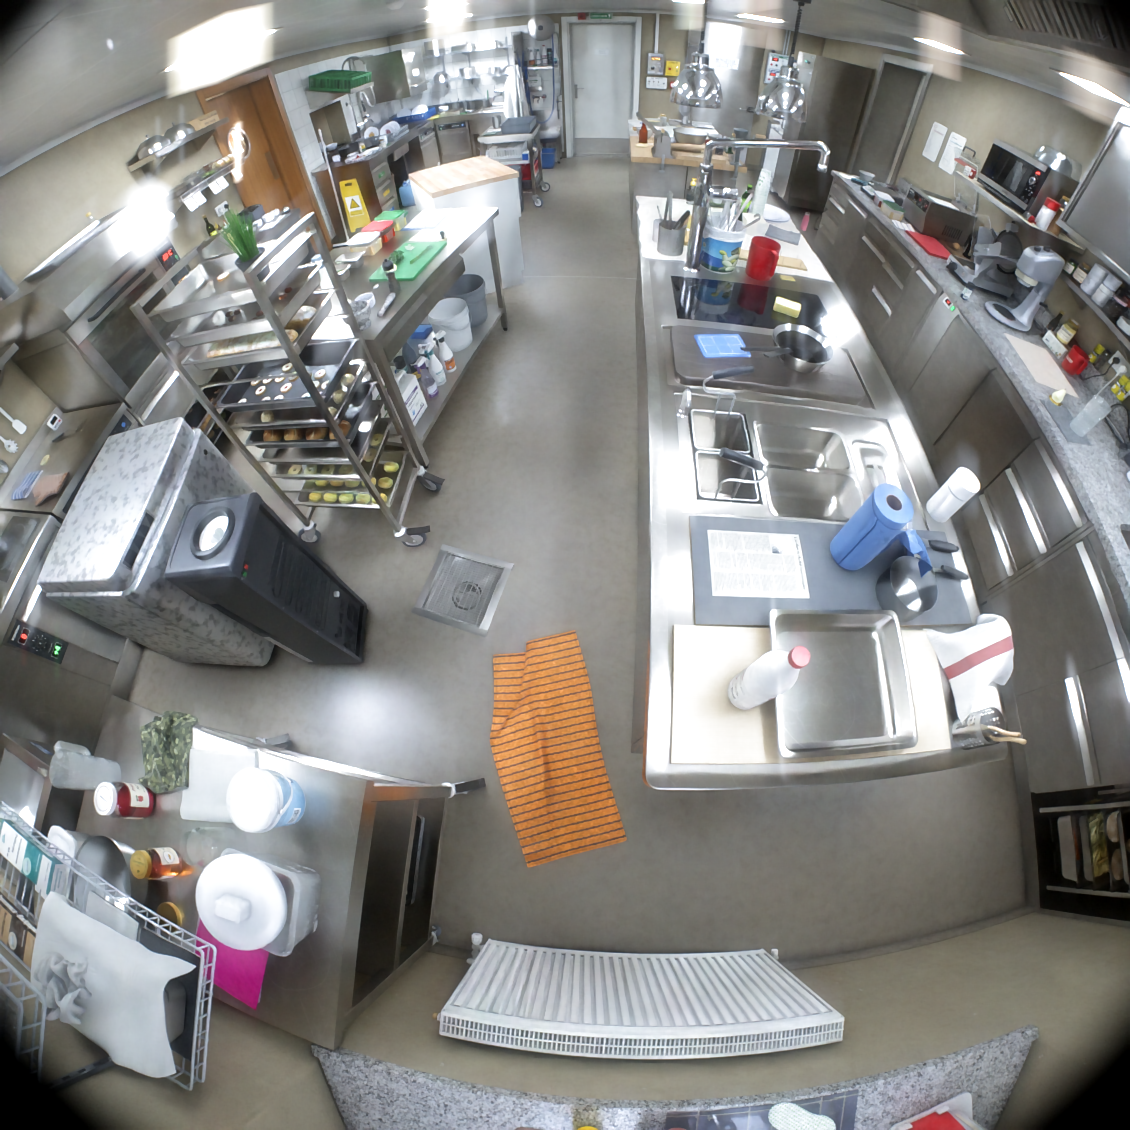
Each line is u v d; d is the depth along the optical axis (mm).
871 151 3406
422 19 2833
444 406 2659
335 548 2180
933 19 908
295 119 2973
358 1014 663
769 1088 521
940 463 2182
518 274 3308
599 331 2988
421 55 3722
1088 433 1311
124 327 1873
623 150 5503
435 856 1303
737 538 1093
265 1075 420
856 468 1218
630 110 4940
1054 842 1110
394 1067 534
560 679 1822
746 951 1150
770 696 747
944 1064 428
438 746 1693
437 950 1222
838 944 1188
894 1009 713
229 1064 410
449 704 1781
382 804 1129
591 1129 454
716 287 1721
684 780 830
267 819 674
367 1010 749
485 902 1376
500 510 2256
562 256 3621
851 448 1258
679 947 1260
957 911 1158
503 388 2714
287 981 598
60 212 1333
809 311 1643
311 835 772
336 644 1638
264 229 2612
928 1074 425
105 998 322
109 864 654
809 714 863
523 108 4366
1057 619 1292
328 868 738
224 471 1598
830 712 860
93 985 326
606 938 1296
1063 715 1176
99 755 816
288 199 3516
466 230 2119
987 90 1619
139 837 721
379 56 3340
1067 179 1173
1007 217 1847
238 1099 341
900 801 1448
